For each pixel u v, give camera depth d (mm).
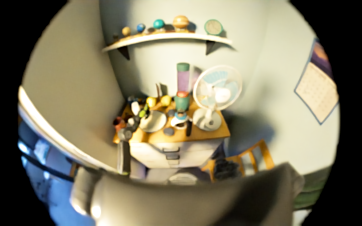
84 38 205
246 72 665
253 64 592
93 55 325
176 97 627
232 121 1170
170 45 518
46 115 106
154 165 1058
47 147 466
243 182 73
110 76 549
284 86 358
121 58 533
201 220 52
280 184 55
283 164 73
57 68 123
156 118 652
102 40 352
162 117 649
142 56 556
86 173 94
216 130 587
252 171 699
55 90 141
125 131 389
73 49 171
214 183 80
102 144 464
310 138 162
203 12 327
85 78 312
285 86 349
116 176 80
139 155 752
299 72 199
